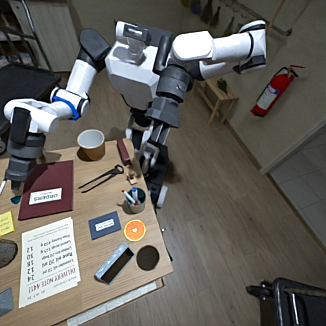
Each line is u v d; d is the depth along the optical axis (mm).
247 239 1563
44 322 454
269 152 1841
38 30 1966
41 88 1873
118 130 2076
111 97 2396
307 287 1151
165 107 472
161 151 1774
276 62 1555
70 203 617
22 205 591
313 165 2204
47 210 593
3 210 589
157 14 2652
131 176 674
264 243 1564
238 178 1927
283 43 1464
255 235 1594
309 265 1512
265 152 1890
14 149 502
